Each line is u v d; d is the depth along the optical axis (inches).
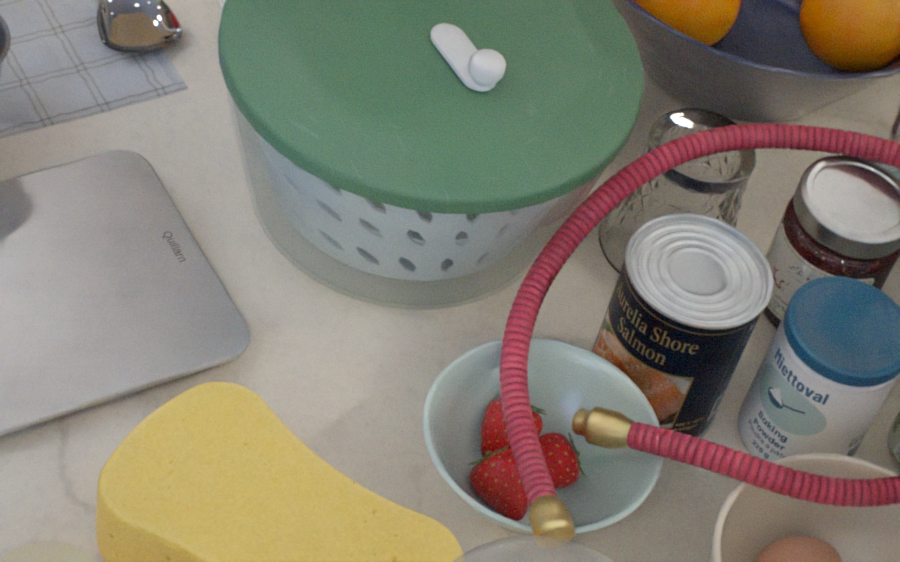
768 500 41.83
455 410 42.29
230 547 38.47
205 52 50.82
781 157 51.76
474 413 42.81
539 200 42.00
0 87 48.73
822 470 41.64
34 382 41.94
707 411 43.98
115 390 42.16
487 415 42.37
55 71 49.42
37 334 42.82
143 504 38.79
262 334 44.88
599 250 48.38
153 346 43.13
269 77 42.43
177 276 44.58
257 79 42.42
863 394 41.95
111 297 43.86
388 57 43.13
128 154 46.87
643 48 50.23
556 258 43.53
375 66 42.88
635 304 41.70
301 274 46.28
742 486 40.49
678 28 49.04
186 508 38.92
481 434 42.60
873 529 42.24
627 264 41.74
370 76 42.65
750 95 49.20
